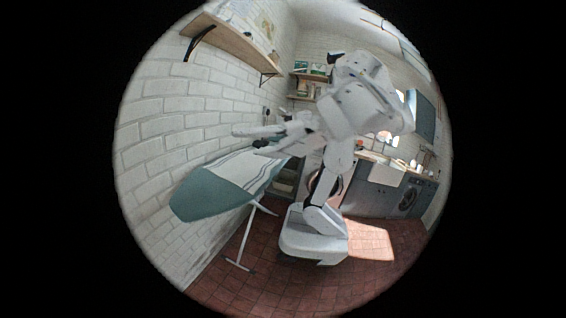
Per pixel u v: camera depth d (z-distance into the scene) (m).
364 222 1.211
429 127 0.701
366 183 1.128
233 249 0.775
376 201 1.133
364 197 1.176
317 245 0.624
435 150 0.699
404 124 0.199
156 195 0.252
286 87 1.482
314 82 1.504
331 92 0.187
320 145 0.245
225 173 0.439
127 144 0.104
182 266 0.260
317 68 1.283
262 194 1.578
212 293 0.245
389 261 0.457
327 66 1.358
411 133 1.115
